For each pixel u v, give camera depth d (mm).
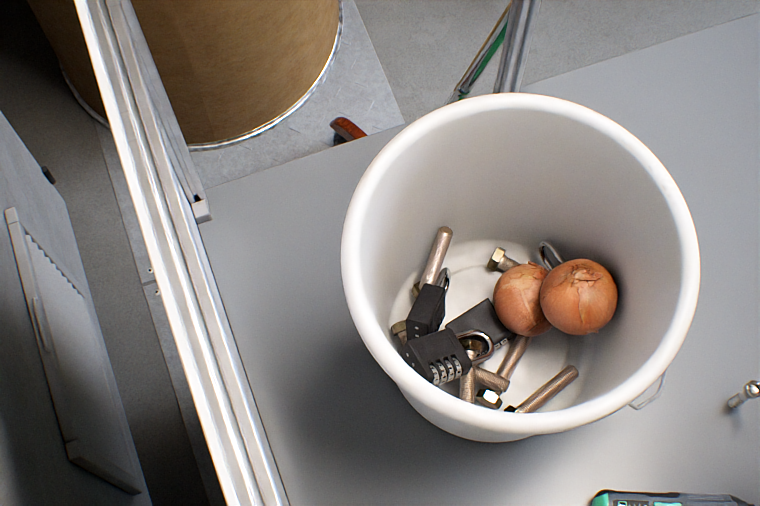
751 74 1236
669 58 1242
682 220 874
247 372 1114
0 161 1388
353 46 2052
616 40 2061
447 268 1115
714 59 1242
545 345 1118
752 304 1140
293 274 1150
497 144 965
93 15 620
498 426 818
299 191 1183
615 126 902
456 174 1000
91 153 1976
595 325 1006
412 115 2004
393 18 2075
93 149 1979
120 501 1418
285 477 1078
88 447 1278
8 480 943
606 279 1005
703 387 1110
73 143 1983
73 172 1963
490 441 1066
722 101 1223
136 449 1792
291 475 1078
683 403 1104
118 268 1900
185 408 1815
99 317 1870
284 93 1923
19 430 1040
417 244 1088
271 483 530
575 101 1222
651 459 1084
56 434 1190
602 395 832
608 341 1058
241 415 541
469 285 1140
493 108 912
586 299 994
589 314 997
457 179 1010
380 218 934
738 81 1232
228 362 550
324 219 1172
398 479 1077
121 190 1949
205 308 560
